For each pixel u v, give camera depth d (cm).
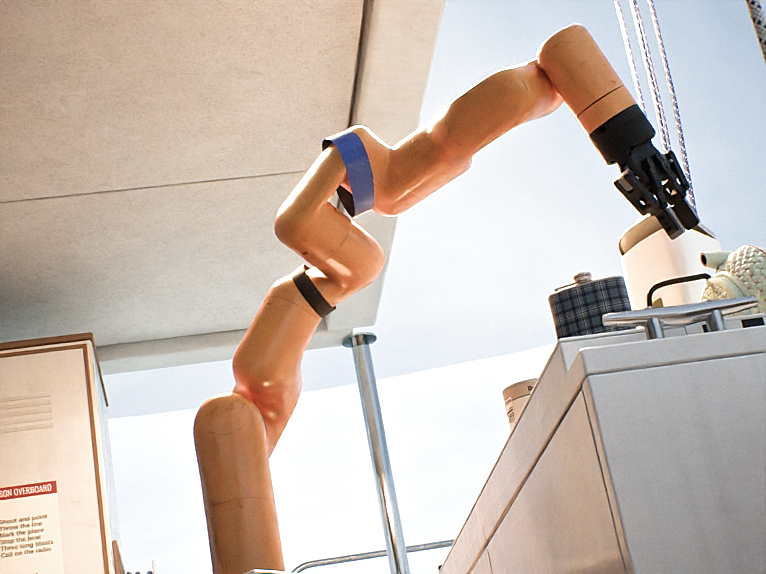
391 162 204.2
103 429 415.6
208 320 457.9
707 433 147.0
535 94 188.6
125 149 355.8
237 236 408.6
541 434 169.0
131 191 375.1
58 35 309.0
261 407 209.8
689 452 146.0
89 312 437.4
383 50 327.5
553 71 189.3
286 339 203.9
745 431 147.6
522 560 186.1
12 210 373.4
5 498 384.9
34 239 389.6
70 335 404.7
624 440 145.8
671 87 296.7
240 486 194.6
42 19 303.0
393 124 358.1
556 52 188.1
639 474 144.5
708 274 189.9
